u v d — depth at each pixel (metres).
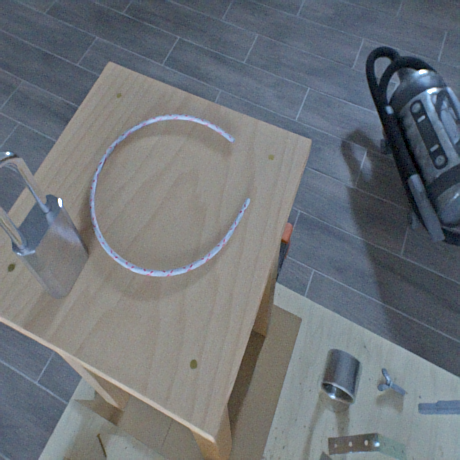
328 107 1.831
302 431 0.785
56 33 2.087
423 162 1.437
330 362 0.779
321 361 0.838
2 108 1.884
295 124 1.797
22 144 1.795
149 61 1.991
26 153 1.774
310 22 2.068
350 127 1.779
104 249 0.450
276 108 1.841
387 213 1.592
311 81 1.901
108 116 0.532
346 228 1.570
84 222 0.466
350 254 1.524
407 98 1.521
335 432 0.782
